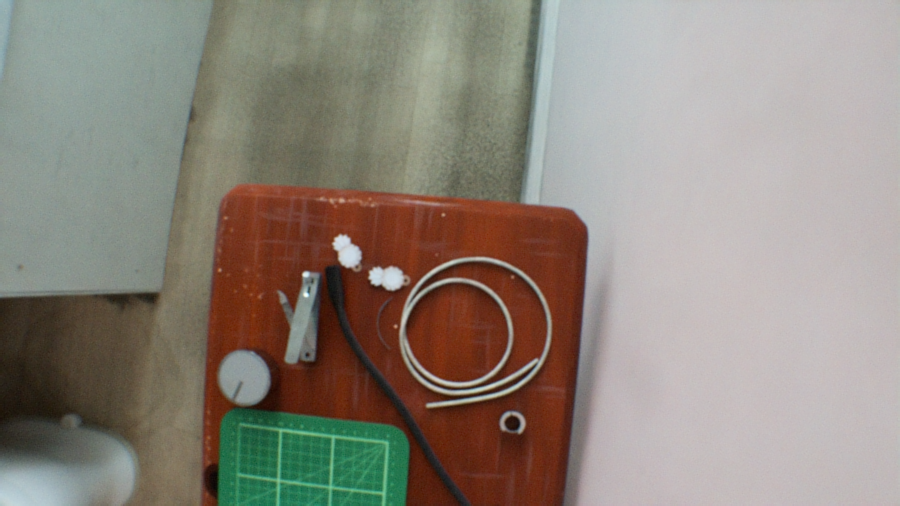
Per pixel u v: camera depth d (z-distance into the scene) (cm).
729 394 23.1
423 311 43.8
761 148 22.8
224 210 44.2
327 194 44.9
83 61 81.4
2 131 68.5
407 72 118.8
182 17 108.2
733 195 25.2
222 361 41.2
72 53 78.8
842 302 16.4
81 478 94.7
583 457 46.0
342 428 43.1
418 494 43.2
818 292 17.8
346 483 42.9
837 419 15.9
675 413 28.7
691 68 32.0
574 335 44.2
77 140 82.9
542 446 43.4
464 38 119.1
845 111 17.2
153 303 116.9
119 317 116.8
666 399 30.3
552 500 43.2
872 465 14.2
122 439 115.3
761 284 21.7
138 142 100.4
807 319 18.2
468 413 43.5
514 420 43.5
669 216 33.8
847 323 16.1
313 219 44.1
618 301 42.8
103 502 102.8
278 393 43.6
